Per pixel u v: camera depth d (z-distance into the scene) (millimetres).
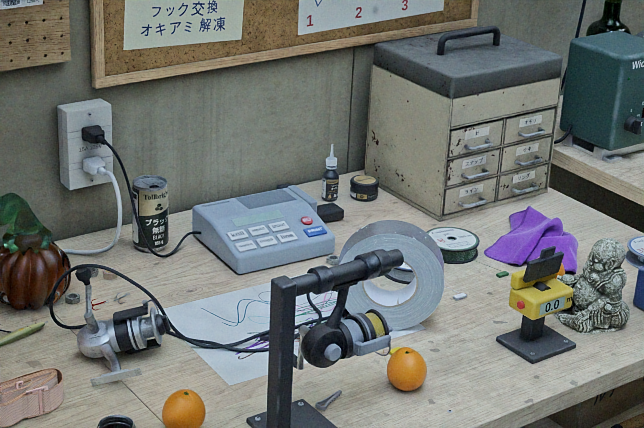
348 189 2065
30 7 1662
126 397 1464
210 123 1934
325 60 2022
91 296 1687
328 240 1823
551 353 1590
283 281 1317
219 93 1923
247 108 1965
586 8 2344
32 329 1581
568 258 1812
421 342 1614
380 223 1615
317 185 2075
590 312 1645
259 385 1502
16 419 1399
